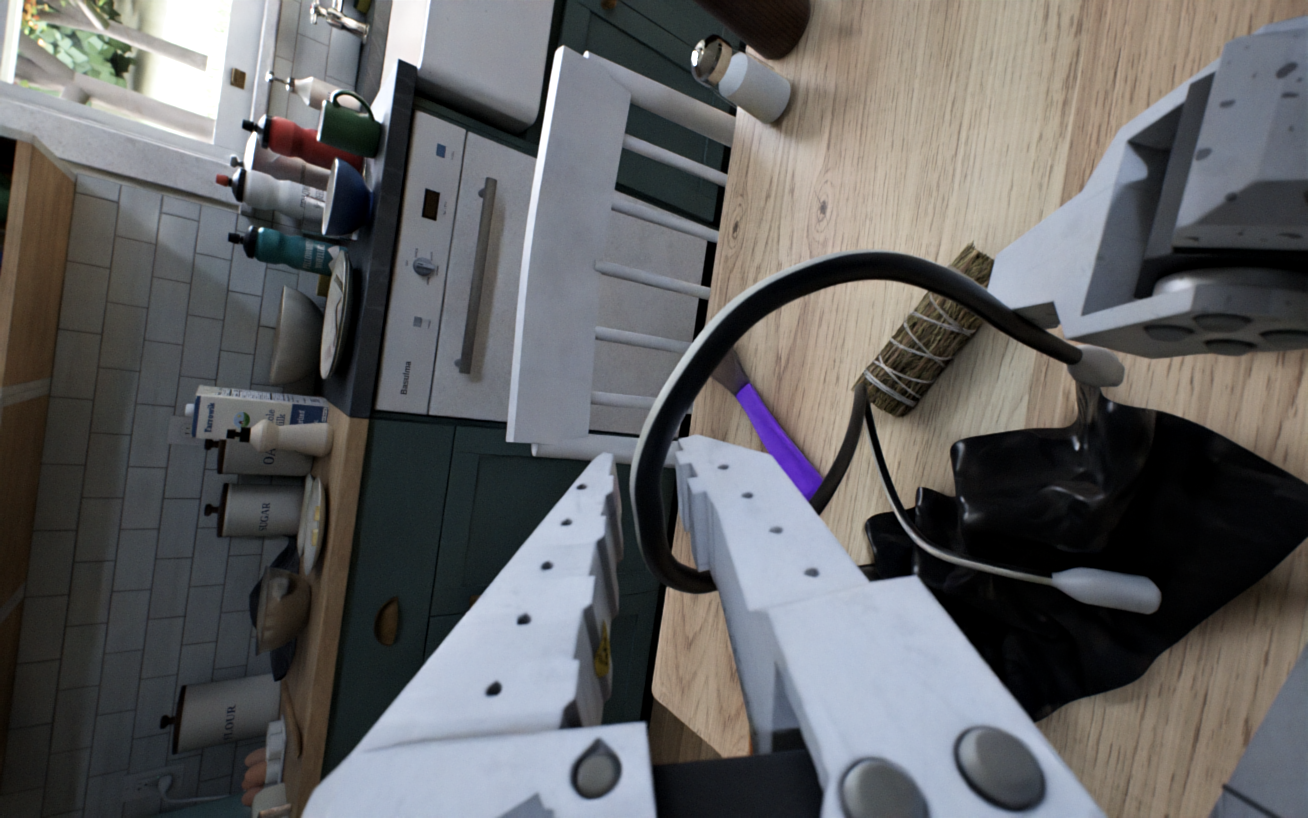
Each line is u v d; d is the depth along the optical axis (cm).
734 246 50.2
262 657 155.0
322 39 148.7
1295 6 23.9
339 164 104.4
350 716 114.4
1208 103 8.0
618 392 144.6
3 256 98.9
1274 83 7.0
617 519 10.2
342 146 110.1
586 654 7.4
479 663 6.7
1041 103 31.4
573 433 55.6
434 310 115.7
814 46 45.2
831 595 6.0
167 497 139.6
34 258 107.2
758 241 47.9
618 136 56.9
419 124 110.4
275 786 122.3
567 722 6.2
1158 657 25.1
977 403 32.4
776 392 44.5
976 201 33.6
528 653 6.8
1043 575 24.8
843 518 38.6
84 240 126.5
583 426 56.4
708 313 52.1
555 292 55.0
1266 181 6.9
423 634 121.4
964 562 26.6
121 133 127.6
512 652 6.8
